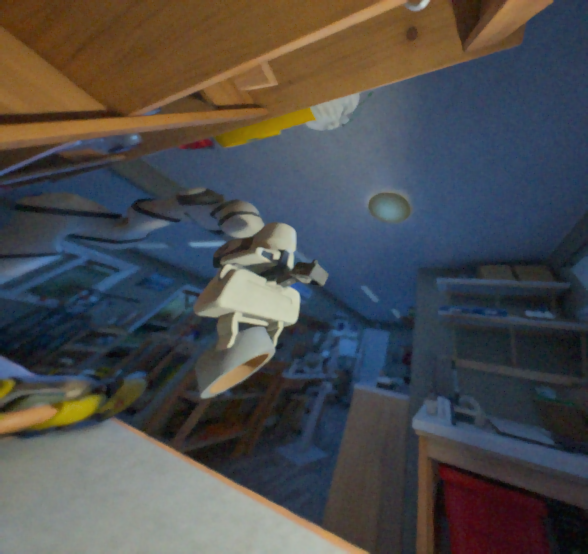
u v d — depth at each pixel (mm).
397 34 367
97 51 218
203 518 122
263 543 113
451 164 1238
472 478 702
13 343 1789
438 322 1862
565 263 1541
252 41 189
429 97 955
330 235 2226
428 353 1656
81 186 2198
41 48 224
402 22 353
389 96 978
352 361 5478
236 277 251
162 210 558
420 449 777
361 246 2326
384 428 1357
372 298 3990
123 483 136
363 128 1135
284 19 172
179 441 1409
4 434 149
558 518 830
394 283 3197
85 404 171
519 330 1639
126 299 2233
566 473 652
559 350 1480
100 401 181
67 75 246
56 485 125
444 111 995
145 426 1538
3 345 1738
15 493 115
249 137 625
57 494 119
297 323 3159
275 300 316
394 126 1097
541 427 1183
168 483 143
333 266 3001
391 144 1190
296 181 1586
